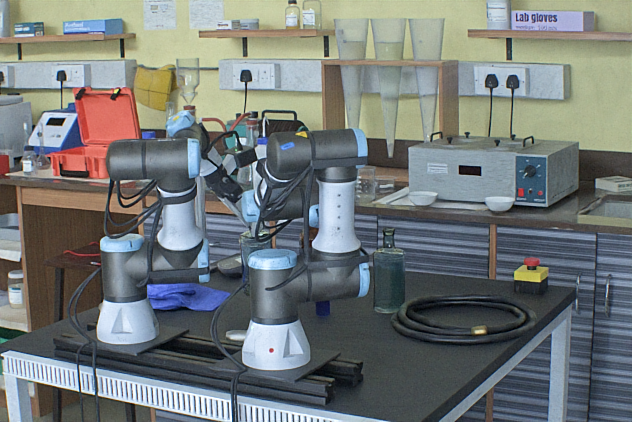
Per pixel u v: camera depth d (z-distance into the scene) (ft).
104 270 7.308
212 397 6.737
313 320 8.281
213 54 13.713
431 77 12.063
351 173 6.653
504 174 10.152
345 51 12.813
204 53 13.776
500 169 10.163
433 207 10.313
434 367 7.147
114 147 6.844
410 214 10.228
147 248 7.293
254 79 12.968
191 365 6.950
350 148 6.597
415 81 12.166
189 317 8.429
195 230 7.229
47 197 12.529
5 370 7.806
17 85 15.097
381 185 11.346
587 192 10.903
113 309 7.303
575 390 9.791
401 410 6.413
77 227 13.658
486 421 10.292
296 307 6.800
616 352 9.535
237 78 13.085
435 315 8.318
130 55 14.352
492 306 8.437
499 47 11.883
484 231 9.965
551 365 9.027
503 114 12.006
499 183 10.193
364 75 12.459
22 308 13.772
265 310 6.725
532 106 11.823
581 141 11.620
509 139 10.896
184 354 7.117
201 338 7.452
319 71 12.730
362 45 12.692
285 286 6.702
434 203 10.498
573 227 9.470
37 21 15.057
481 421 10.318
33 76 14.917
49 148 13.690
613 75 11.308
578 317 9.659
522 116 11.901
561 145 10.544
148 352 7.207
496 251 9.960
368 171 12.207
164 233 7.206
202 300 8.809
